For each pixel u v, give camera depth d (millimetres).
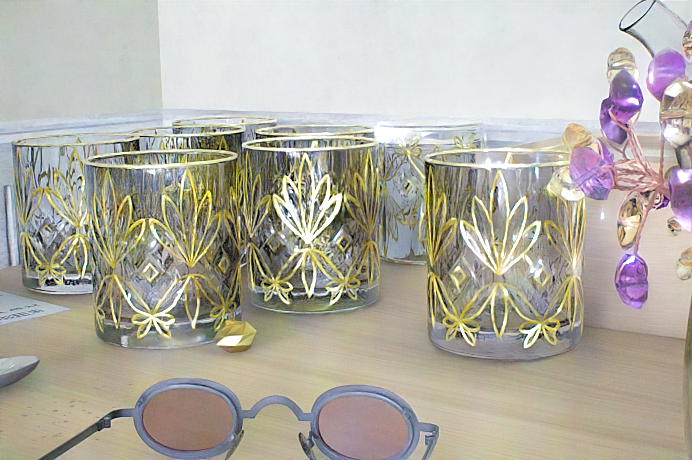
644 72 800
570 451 426
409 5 909
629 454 421
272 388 511
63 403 496
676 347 563
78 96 1011
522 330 540
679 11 779
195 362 555
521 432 447
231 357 562
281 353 568
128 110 1059
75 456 432
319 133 725
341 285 642
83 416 478
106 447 440
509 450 428
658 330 584
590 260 600
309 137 702
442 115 906
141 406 422
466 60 885
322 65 970
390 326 616
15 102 958
